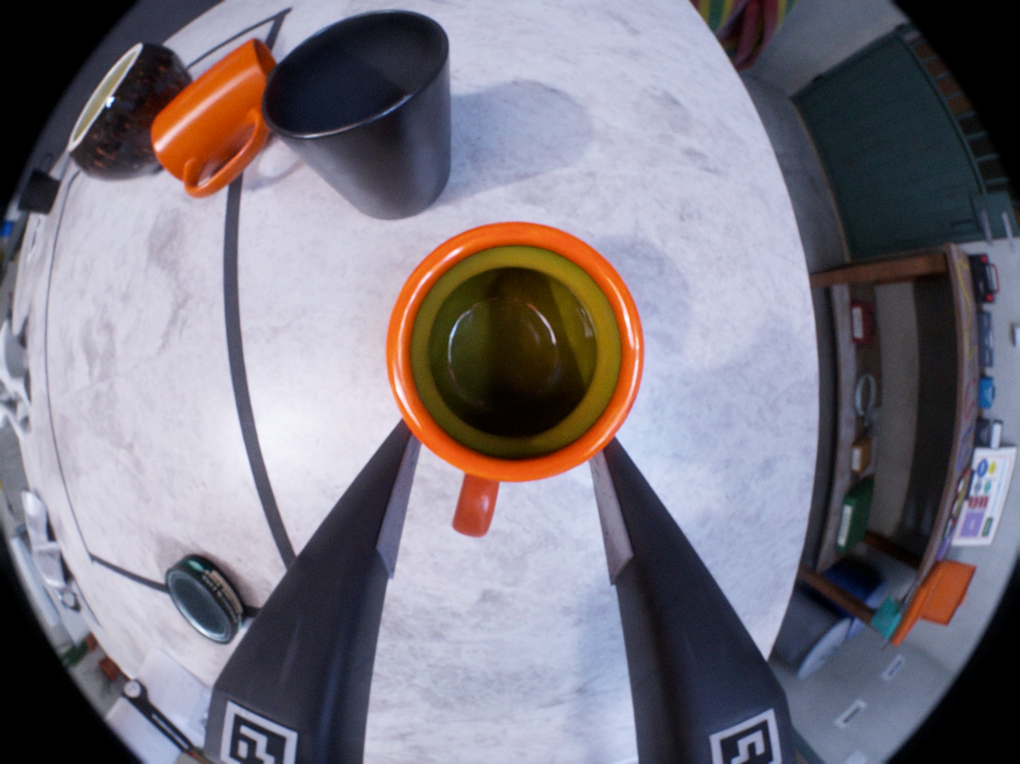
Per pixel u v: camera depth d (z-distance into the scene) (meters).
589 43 0.202
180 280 0.187
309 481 0.209
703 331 0.226
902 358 0.934
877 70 0.423
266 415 0.203
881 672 0.500
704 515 0.237
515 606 0.228
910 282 0.806
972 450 0.422
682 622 0.065
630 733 0.259
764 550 0.248
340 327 0.204
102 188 0.154
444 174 0.181
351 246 0.201
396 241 0.204
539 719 0.243
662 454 0.229
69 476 0.170
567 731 0.249
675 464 0.231
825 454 1.254
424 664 0.226
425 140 0.128
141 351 0.185
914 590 0.425
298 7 0.167
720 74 0.213
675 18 0.205
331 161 0.112
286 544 0.209
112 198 0.161
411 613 0.222
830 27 0.445
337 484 0.211
